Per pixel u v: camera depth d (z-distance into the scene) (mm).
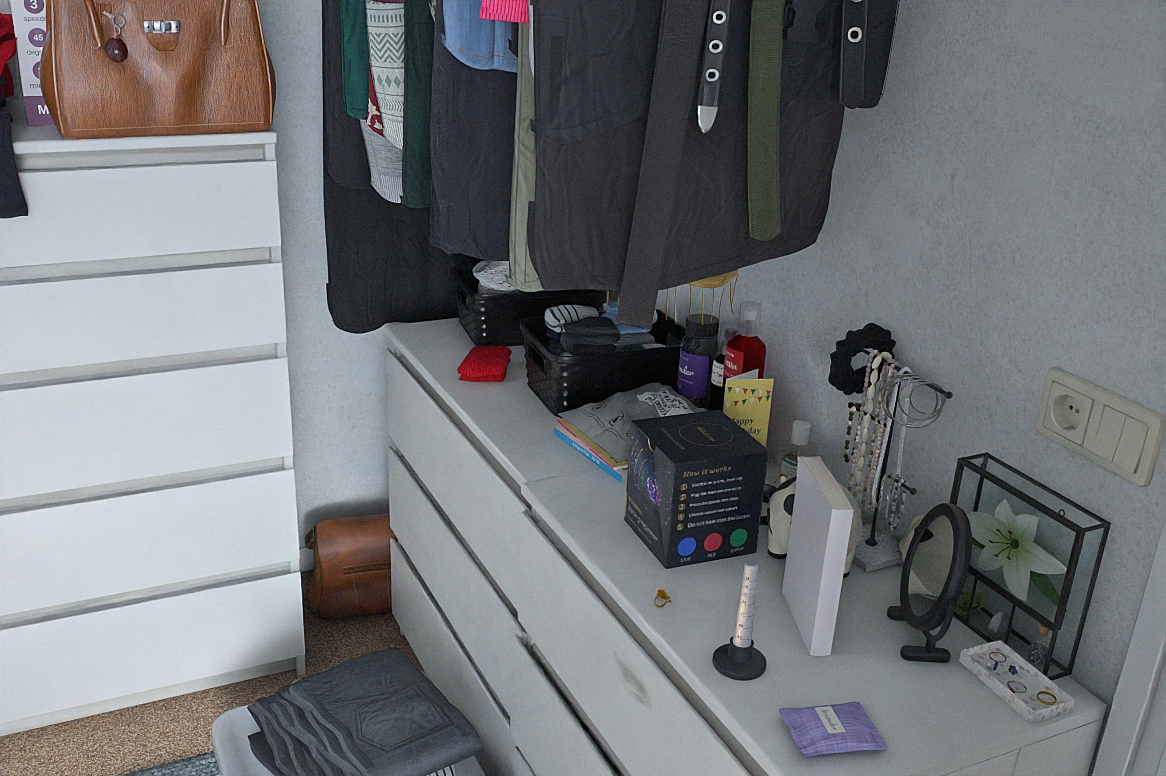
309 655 2407
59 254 1821
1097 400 1202
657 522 1446
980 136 1312
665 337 1998
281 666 2343
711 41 1168
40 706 2098
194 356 2020
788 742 1145
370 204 2294
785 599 1384
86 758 2088
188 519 2089
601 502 1592
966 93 1323
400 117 1878
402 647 2449
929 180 1396
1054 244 1237
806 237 1433
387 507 2750
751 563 1208
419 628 2279
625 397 1793
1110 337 1187
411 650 2440
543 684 1638
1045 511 1215
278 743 1809
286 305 2450
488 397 1914
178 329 1950
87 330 1884
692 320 1803
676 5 1115
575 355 1831
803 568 1312
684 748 1280
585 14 1143
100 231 1835
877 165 1478
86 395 1923
